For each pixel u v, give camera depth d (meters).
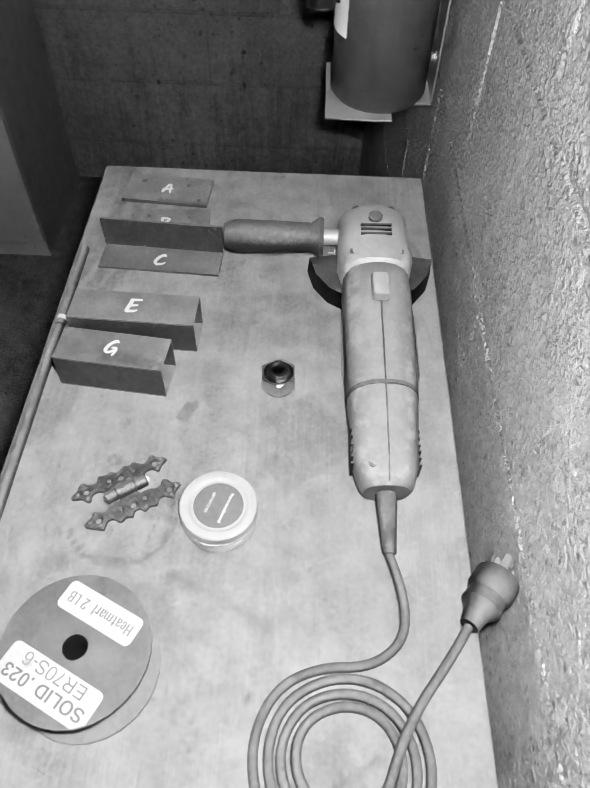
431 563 0.539
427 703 0.463
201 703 0.474
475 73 0.719
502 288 0.590
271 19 1.912
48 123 2.029
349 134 2.182
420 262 0.712
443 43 0.903
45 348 0.666
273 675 0.486
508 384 0.561
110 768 0.448
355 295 0.624
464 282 0.729
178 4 1.890
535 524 0.484
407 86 0.905
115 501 0.567
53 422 0.613
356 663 0.485
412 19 0.834
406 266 0.651
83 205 2.249
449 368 0.784
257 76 2.043
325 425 0.617
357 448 0.552
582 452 0.410
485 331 0.644
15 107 1.797
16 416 1.734
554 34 0.488
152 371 0.605
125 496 0.564
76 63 2.032
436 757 0.456
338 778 0.448
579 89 0.438
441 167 0.882
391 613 0.515
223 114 2.144
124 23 1.936
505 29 0.614
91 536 0.547
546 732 0.448
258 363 0.660
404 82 0.898
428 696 0.464
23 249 2.082
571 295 0.437
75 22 1.939
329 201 0.814
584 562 0.400
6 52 1.731
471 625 0.490
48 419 0.615
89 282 0.722
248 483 0.551
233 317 0.696
